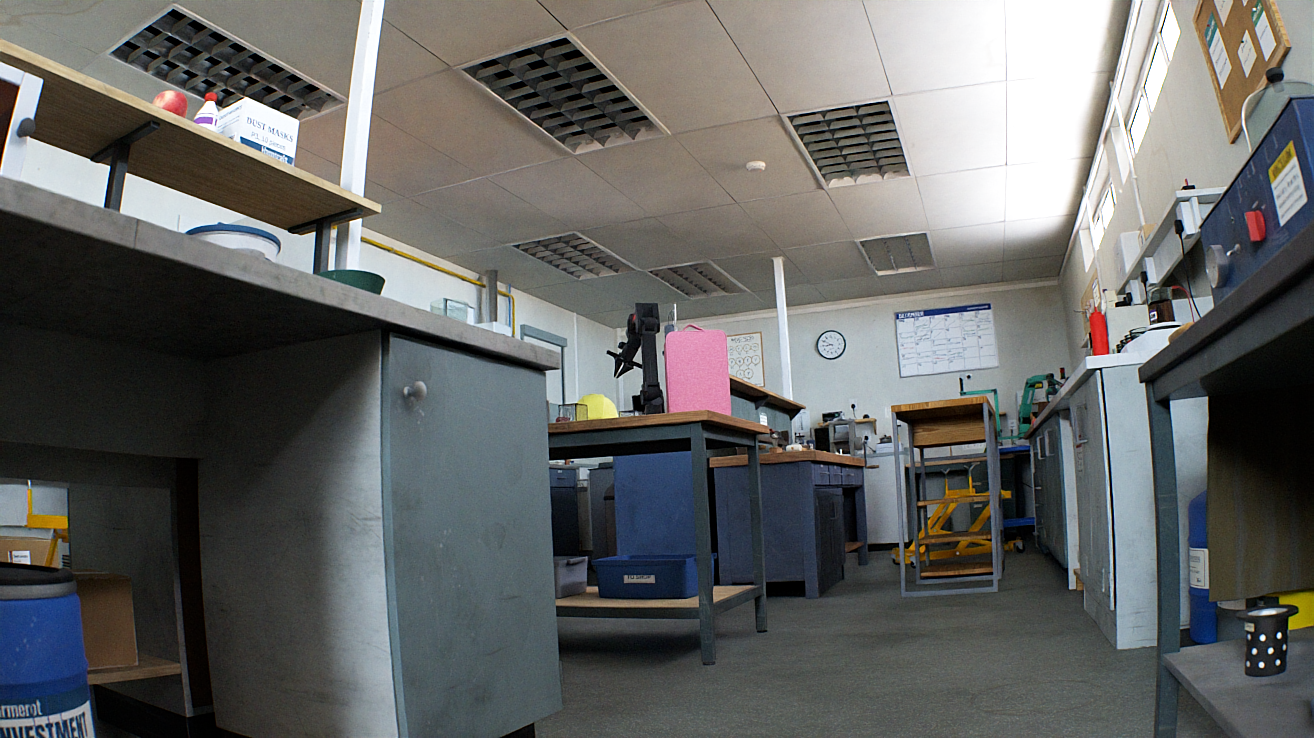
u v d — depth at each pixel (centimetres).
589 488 713.4
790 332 860.8
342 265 205.0
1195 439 216.8
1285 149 87.2
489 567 154.1
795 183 522.1
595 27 329.7
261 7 279.1
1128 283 338.0
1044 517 487.5
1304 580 126.2
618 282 740.1
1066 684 190.2
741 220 590.1
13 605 73.4
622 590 311.8
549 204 537.3
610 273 714.4
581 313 851.1
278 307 115.7
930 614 340.7
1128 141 400.1
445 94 376.1
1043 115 417.9
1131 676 184.8
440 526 141.4
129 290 98.7
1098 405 229.3
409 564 131.9
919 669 235.0
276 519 138.8
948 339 801.3
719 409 320.1
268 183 173.0
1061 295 766.6
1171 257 264.9
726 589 327.9
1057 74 370.2
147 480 146.5
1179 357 109.5
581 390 844.1
